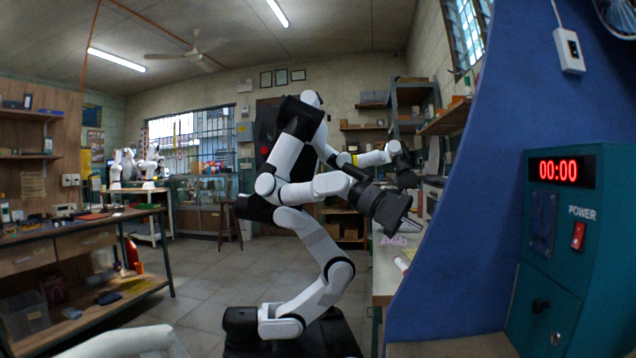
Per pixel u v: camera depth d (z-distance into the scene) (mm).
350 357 1000
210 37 2999
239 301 1960
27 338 685
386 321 350
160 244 3537
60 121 1429
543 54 280
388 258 628
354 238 3273
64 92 1431
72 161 1570
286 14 2647
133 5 1934
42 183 1280
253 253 3258
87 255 1655
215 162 4085
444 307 331
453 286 328
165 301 1844
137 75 3789
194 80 4345
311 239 1151
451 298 329
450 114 1150
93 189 3977
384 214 704
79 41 2203
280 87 4022
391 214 693
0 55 1532
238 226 3395
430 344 327
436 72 2099
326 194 779
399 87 2259
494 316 314
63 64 2583
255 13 2572
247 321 1130
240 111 4175
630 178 128
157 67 3645
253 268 2727
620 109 240
